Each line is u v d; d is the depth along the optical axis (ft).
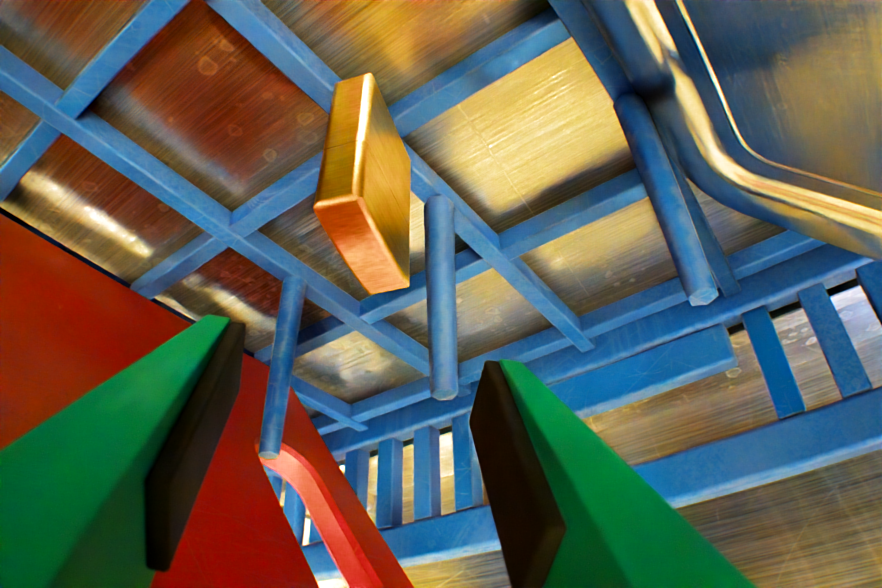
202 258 0.790
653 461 0.825
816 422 0.713
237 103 0.651
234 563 0.464
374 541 0.688
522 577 0.169
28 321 0.543
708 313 0.889
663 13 0.477
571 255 0.869
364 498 1.144
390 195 0.552
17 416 0.418
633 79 0.577
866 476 0.972
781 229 0.833
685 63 0.517
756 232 0.837
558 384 0.993
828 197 0.532
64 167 0.710
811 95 0.435
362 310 0.907
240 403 0.769
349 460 1.192
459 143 0.706
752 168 0.589
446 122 0.682
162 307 0.860
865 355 1.076
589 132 0.696
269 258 0.791
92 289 0.724
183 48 0.594
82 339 0.598
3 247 0.629
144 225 0.797
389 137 0.592
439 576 1.399
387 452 1.142
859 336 1.077
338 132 0.527
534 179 0.753
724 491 0.752
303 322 0.985
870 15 0.334
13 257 0.628
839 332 0.753
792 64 0.421
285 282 0.814
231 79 0.627
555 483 0.176
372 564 0.632
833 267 0.799
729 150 0.591
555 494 0.174
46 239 0.780
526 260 0.876
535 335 1.004
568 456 0.180
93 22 0.562
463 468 1.019
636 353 0.940
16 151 0.635
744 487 0.745
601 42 0.555
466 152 0.717
